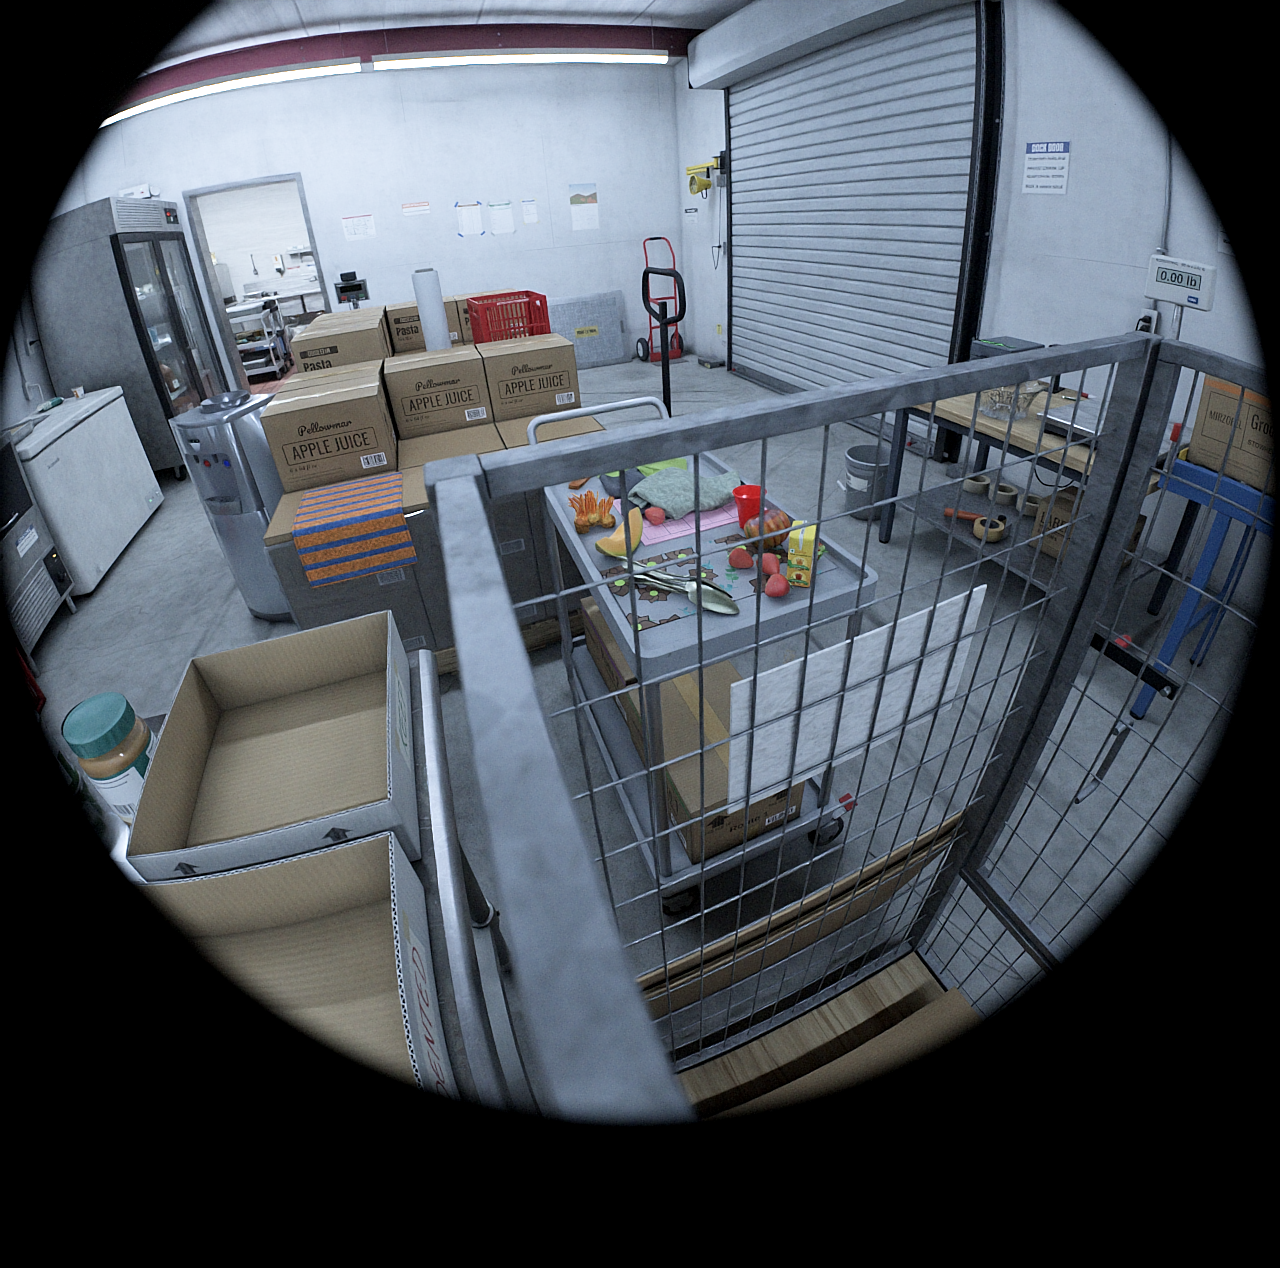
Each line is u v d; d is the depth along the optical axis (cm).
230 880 40.9
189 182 411.5
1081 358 44.1
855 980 97.5
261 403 204.3
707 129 489.1
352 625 72.6
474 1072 34.9
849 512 41.6
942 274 294.5
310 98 422.0
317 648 72.0
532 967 8.8
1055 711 65.8
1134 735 146.1
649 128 531.5
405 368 215.8
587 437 31.9
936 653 55.5
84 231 295.1
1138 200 194.0
